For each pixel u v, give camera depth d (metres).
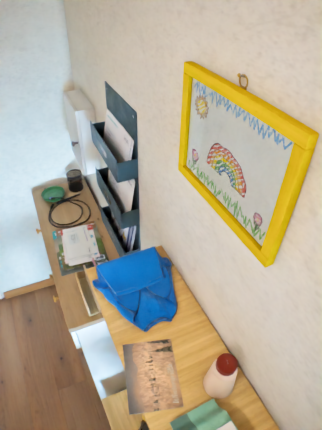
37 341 1.949
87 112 1.232
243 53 0.395
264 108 0.364
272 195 0.406
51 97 1.521
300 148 0.330
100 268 0.807
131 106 0.841
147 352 0.665
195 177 0.584
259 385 0.585
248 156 0.431
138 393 0.598
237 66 0.414
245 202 0.467
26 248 2.014
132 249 1.221
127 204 1.048
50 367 1.825
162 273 0.806
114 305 0.745
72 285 1.283
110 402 1.422
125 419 1.365
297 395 0.474
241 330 0.601
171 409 0.577
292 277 0.425
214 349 0.673
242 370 0.639
